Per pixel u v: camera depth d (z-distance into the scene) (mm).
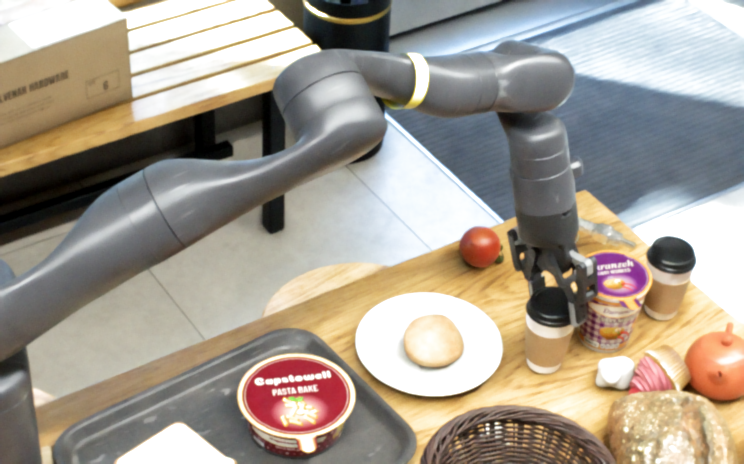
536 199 1863
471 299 2128
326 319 2084
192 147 3955
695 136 4081
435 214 3790
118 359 3360
